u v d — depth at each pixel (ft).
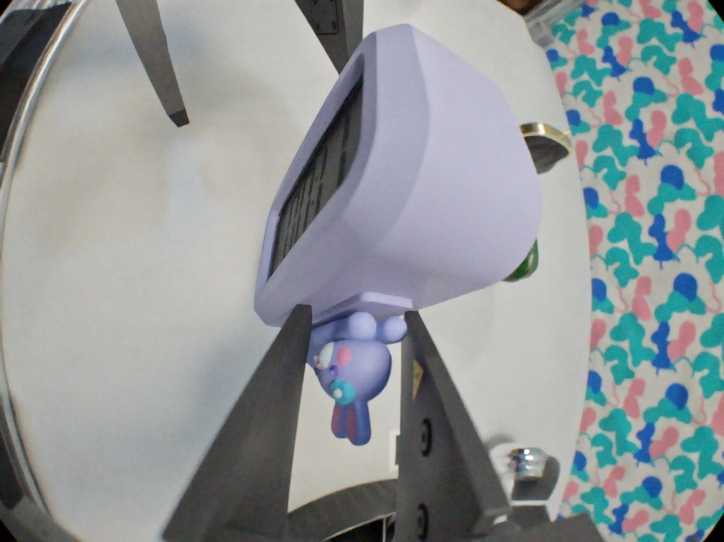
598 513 0.944
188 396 0.631
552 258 1.159
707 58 0.472
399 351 0.850
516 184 0.181
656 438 0.798
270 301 0.358
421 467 0.170
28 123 0.459
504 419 1.002
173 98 0.234
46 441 0.437
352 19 0.281
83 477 0.469
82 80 0.533
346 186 0.180
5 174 0.410
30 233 0.480
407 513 0.177
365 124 0.175
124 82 0.592
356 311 0.287
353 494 0.720
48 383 0.473
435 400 0.168
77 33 0.501
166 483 0.572
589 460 1.125
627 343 1.066
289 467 0.218
